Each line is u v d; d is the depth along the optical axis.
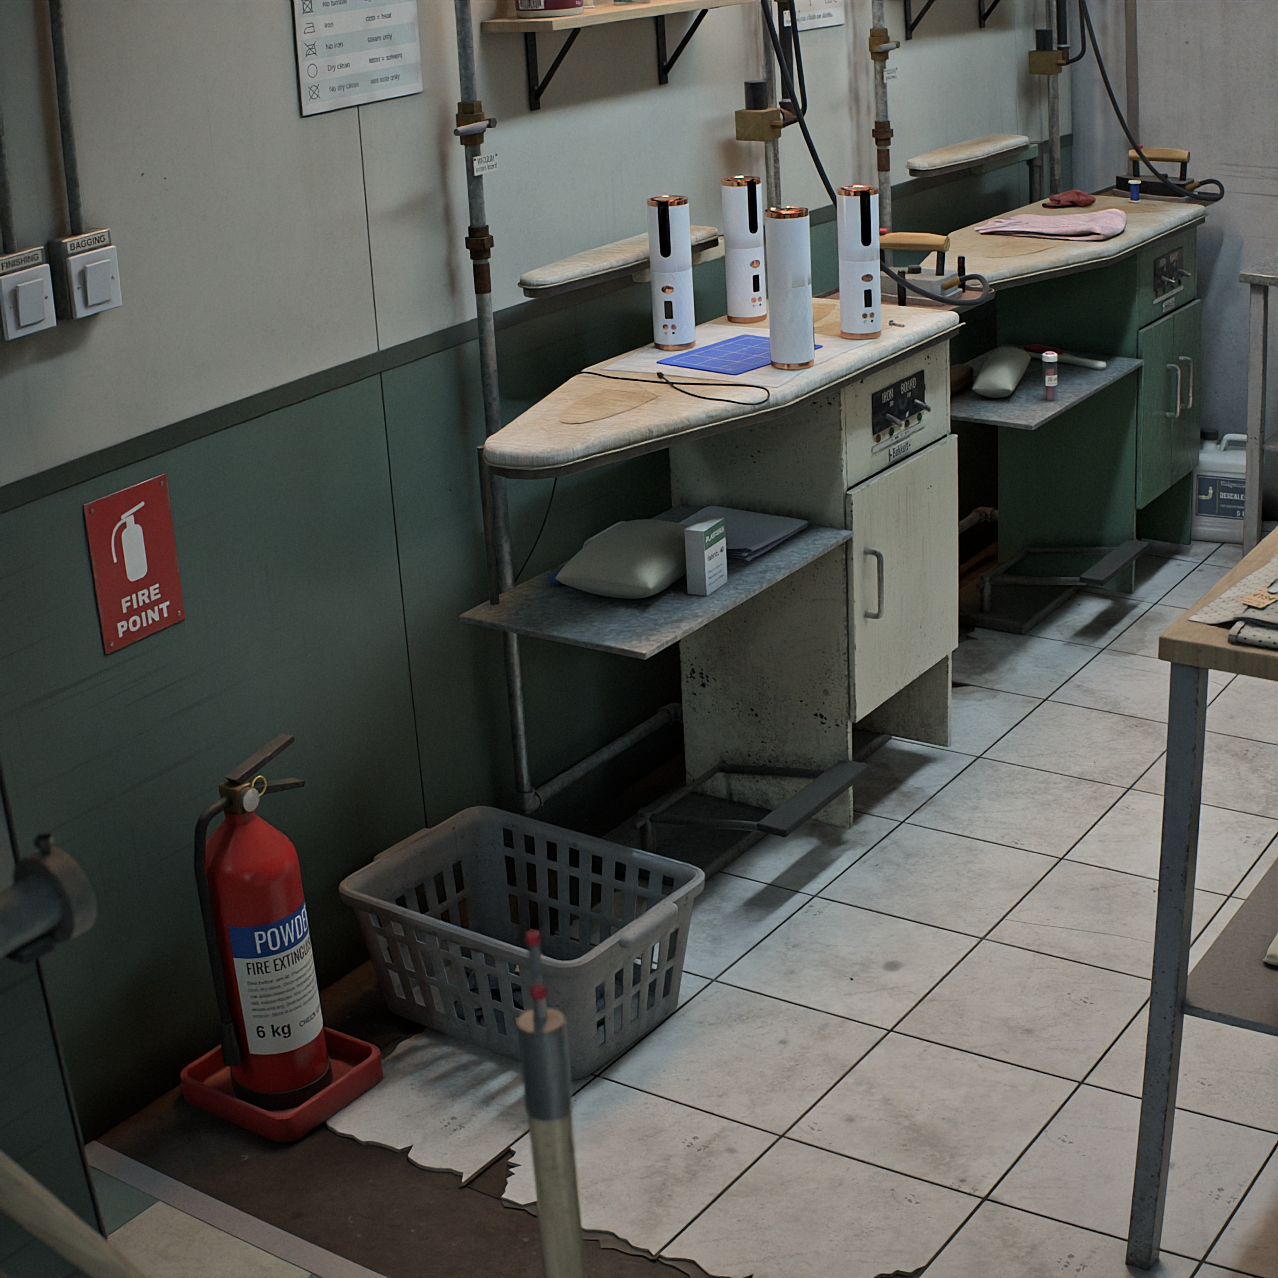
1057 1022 3.162
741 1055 3.139
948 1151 2.863
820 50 4.192
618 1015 3.264
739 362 3.424
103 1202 2.832
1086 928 3.432
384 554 3.332
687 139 3.843
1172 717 2.283
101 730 2.877
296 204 3.017
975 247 4.332
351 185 3.109
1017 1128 2.902
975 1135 2.894
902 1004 3.248
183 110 2.790
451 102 3.265
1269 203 5.090
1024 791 3.942
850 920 3.516
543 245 3.536
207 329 2.915
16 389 2.640
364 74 3.076
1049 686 4.416
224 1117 3.022
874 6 4.253
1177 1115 2.895
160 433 2.872
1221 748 4.065
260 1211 2.809
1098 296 4.615
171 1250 2.724
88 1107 2.965
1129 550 4.716
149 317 2.816
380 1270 2.676
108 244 2.683
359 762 3.368
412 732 3.471
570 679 3.831
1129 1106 2.928
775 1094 3.032
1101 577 4.556
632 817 3.871
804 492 3.580
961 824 3.829
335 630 3.265
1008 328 4.779
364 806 3.398
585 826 3.915
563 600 3.297
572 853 3.812
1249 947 2.533
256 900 2.903
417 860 3.358
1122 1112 2.916
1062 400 4.291
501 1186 2.858
